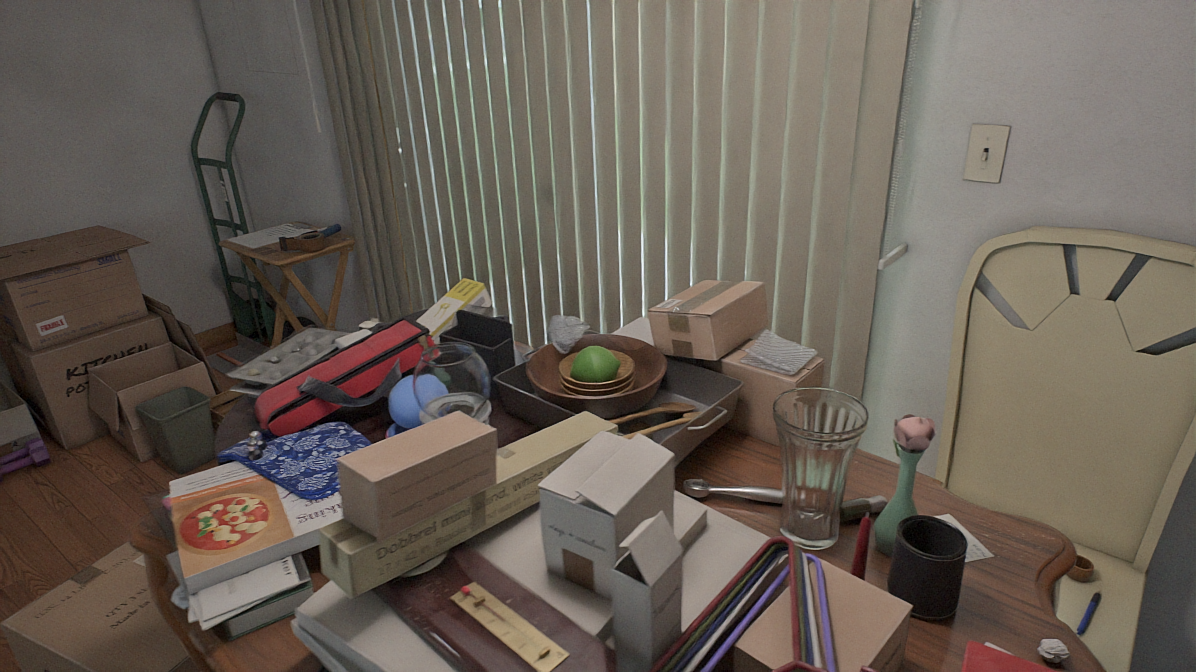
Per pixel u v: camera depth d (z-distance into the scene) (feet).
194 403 9.412
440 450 3.061
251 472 4.244
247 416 5.024
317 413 4.600
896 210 5.600
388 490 2.876
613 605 2.793
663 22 5.907
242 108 10.498
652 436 4.484
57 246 9.754
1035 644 3.302
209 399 9.099
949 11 4.946
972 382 5.484
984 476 5.602
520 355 5.685
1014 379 5.300
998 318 5.264
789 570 3.115
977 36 4.894
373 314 10.311
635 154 6.515
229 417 5.023
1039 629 3.374
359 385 4.691
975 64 4.954
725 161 6.007
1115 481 5.070
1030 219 5.060
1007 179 5.064
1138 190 4.640
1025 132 4.907
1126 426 4.948
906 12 4.787
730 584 3.090
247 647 3.464
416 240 9.096
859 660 2.863
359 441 4.478
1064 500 5.298
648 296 7.013
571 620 2.908
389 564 3.013
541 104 7.016
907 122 5.340
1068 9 4.555
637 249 6.870
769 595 3.158
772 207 5.848
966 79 5.016
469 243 8.423
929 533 3.548
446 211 8.491
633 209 6.740
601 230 7.112
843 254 5.653
